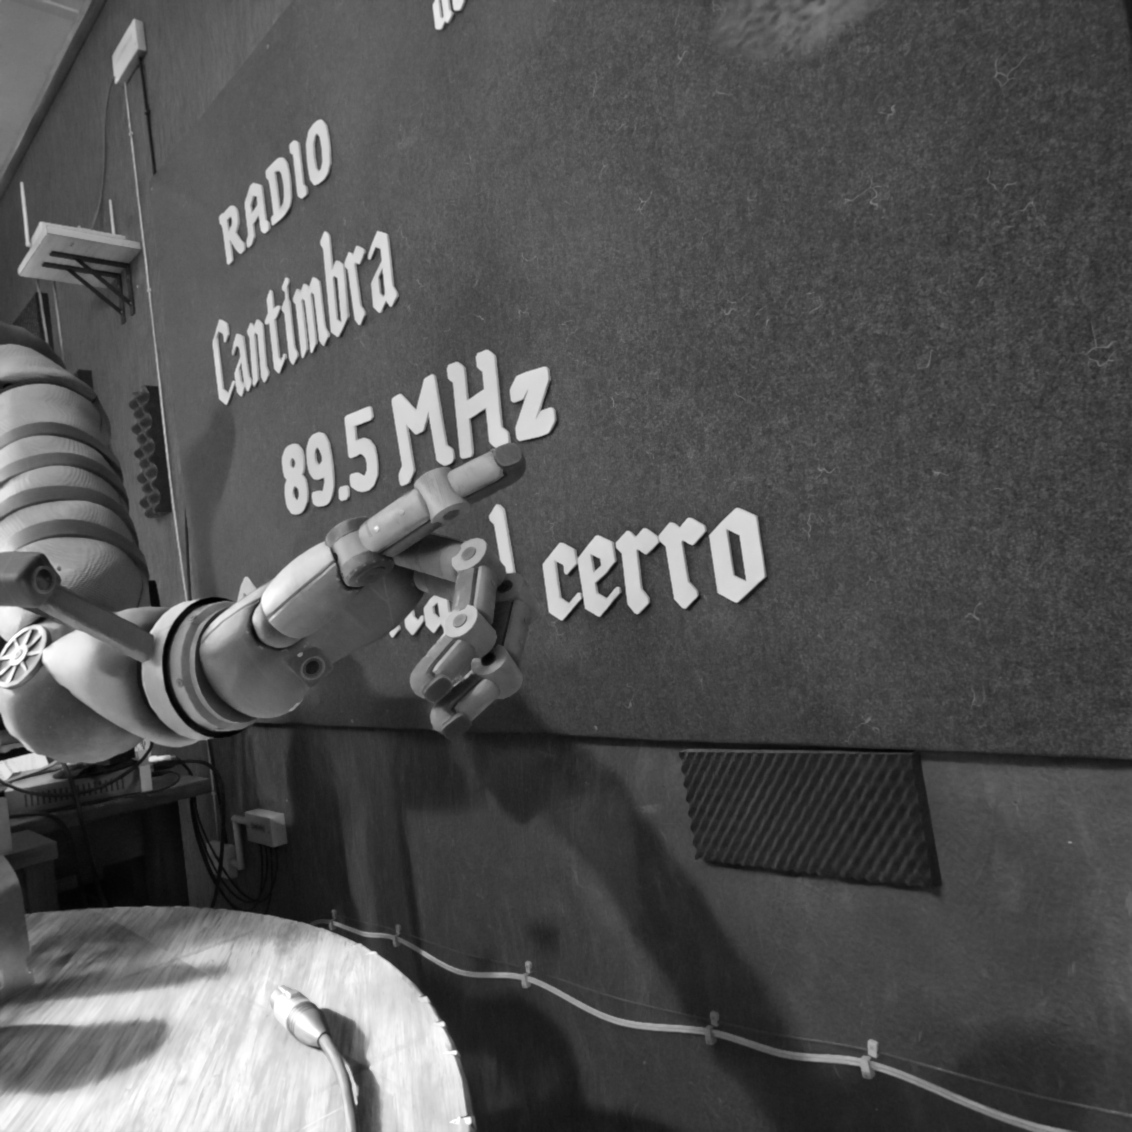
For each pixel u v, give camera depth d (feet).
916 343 2.433
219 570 5.955
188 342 6.069
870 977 2.755
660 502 3.131
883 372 2.506
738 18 2.768
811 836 2.812
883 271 2.486
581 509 3.420
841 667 2.665
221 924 2.394
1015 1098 2.459
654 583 3.178
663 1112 3.437
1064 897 2.331
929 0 2.345
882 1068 2.728
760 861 2.959
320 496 4.853
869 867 2.672
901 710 2.537
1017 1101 2.456
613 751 3.498
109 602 1.515
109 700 1.270
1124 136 2.049
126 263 6.980
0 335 2.135
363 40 4.278
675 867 3.305
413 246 4.097
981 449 2.328
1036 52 2.169
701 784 3.106
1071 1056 2.346
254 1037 1.695
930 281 2.394
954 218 2.337
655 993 3.424
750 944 3.080
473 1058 4.339
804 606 2.742
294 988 1.735
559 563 3.531
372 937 4.971
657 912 3.387
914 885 2.630
